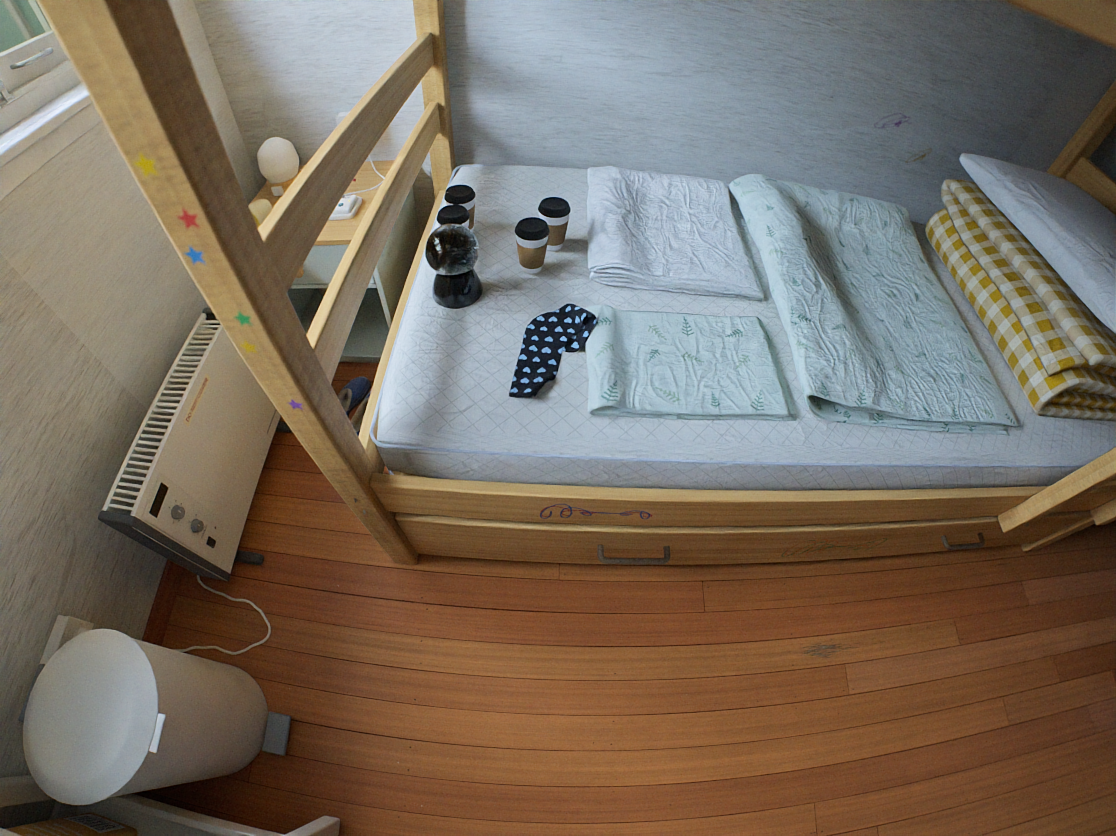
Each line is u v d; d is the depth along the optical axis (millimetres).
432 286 910
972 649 1020
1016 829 754
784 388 822
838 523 908
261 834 624
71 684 536
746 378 828
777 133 1175
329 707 925
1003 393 875
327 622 1035
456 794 845
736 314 941
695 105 1136
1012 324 876
